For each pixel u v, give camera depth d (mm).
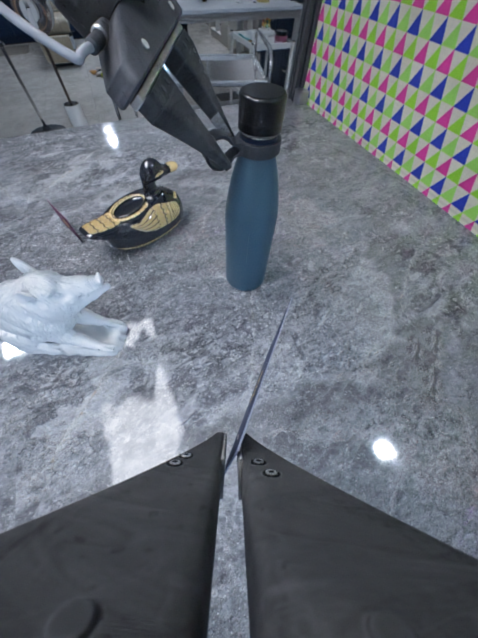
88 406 319
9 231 483
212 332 378
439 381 346
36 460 287
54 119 2708
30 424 306
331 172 616
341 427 313
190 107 189
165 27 170
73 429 305
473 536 259
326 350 367
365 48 592
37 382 333
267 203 276
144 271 437
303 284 430
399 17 506
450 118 484
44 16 1852
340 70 674
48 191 551
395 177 612
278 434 307
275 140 233
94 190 556
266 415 318
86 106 2896
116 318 387
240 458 72
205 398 328
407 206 552
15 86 3194
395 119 583
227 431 308
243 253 337
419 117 534
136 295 410
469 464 294
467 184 494
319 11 670
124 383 335
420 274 448
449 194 529
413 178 589
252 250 331
